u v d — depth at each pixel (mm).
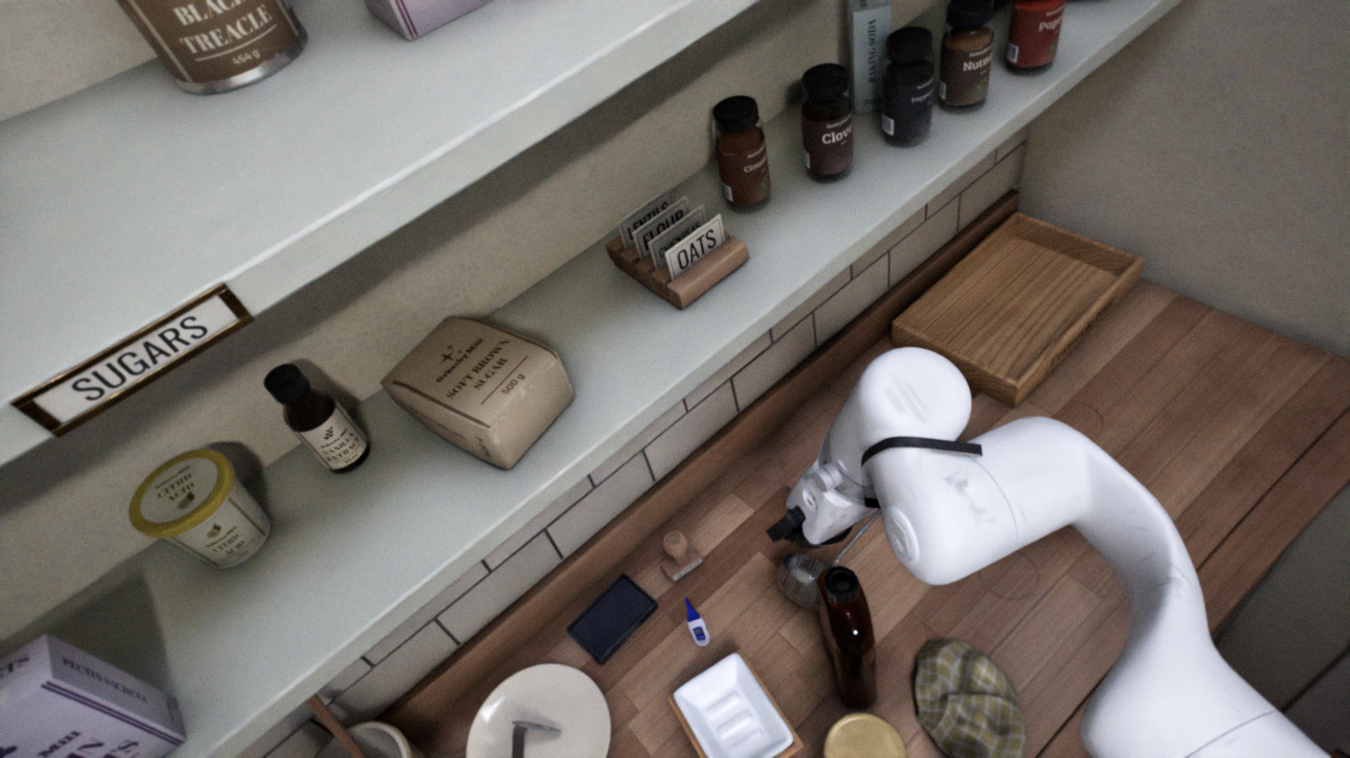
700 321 697
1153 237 1193
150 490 599
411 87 416
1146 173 1141
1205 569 940
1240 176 1052
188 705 560
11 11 462
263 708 548
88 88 487
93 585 644
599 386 672
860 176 778
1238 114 1011
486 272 736
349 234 364
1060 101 1173
